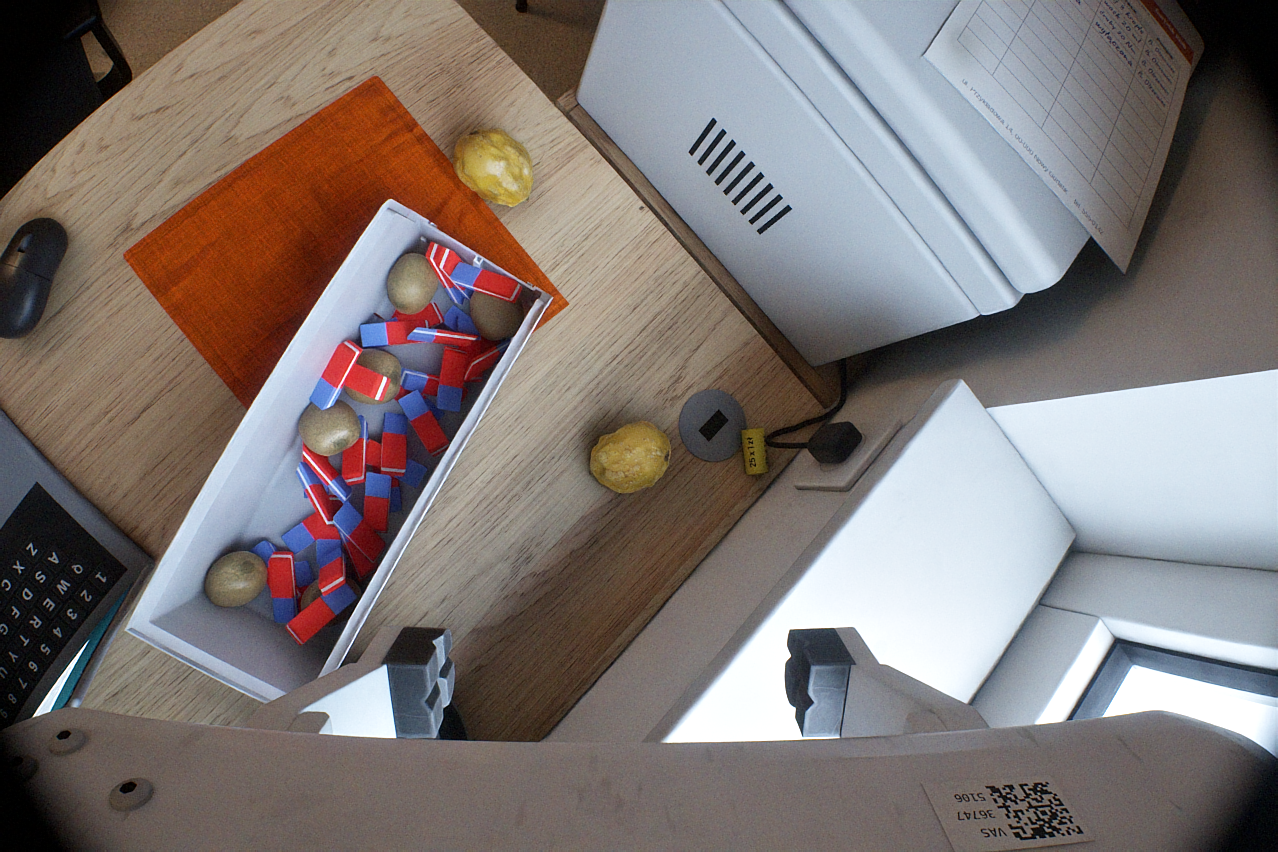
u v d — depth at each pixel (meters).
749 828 0.072
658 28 0.470
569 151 0.614
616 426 0.610
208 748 0.080
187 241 0.510
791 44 0.397
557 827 0.072
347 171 0.553
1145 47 0.439
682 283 0.639
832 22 0.363
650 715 0.471
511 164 0.539
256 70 0.534
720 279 0.674
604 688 0.569
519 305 0.545
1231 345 0.300
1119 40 0.428
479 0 1.344
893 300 0.513
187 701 0.489
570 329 0.603
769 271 0.610
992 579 0.443
